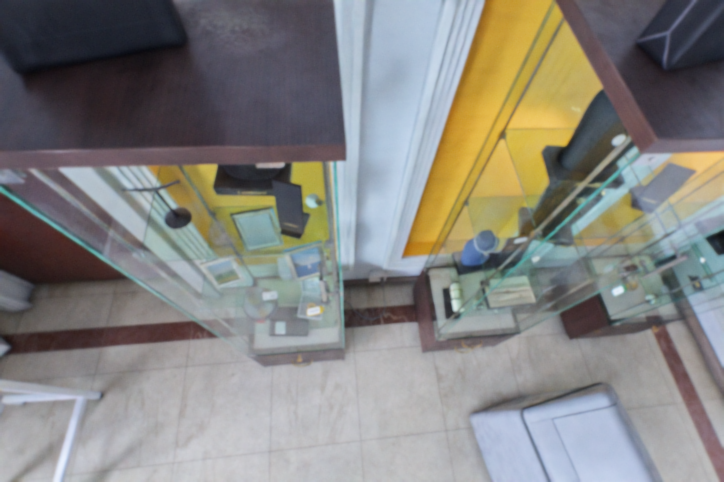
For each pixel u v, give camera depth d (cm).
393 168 115.4
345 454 168.4
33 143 36.1
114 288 195.0
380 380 184.8
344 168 109.2
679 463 178.6
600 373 195.9
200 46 44.9
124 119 38.5
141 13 40.1
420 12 71.5
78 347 179.9
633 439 102.6
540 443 117.4
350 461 167.3
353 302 202.6
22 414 164.9
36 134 36.7
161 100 40.2
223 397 175.1
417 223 165.2
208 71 43.0
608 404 106.4
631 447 101.5
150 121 38.7
